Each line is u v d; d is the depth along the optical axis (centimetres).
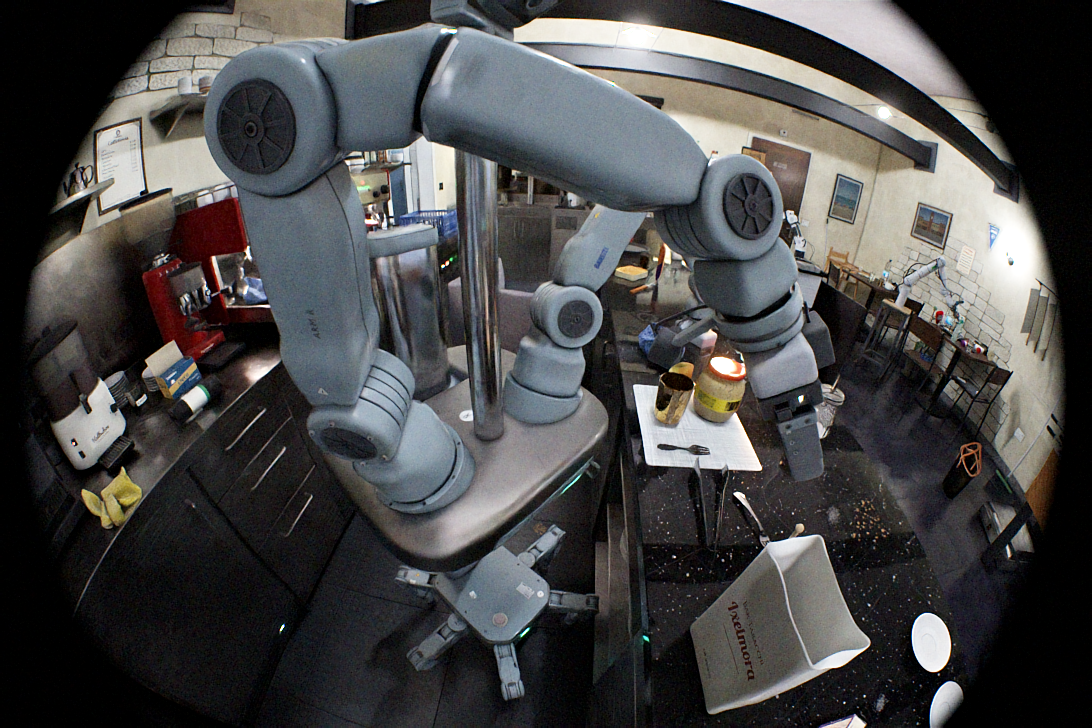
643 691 42.0
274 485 96.6
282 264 21.0
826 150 333.6
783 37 131.1
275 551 94.8
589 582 135.3
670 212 21.2
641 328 116.4
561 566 141.3
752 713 29.8
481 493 50.6
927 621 31.6
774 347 22.5
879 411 236.0
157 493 52.4
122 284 72.1
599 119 15.6
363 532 148.1
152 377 75.2
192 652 53.0
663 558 49.9
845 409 237.4
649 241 243.0
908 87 118.1
